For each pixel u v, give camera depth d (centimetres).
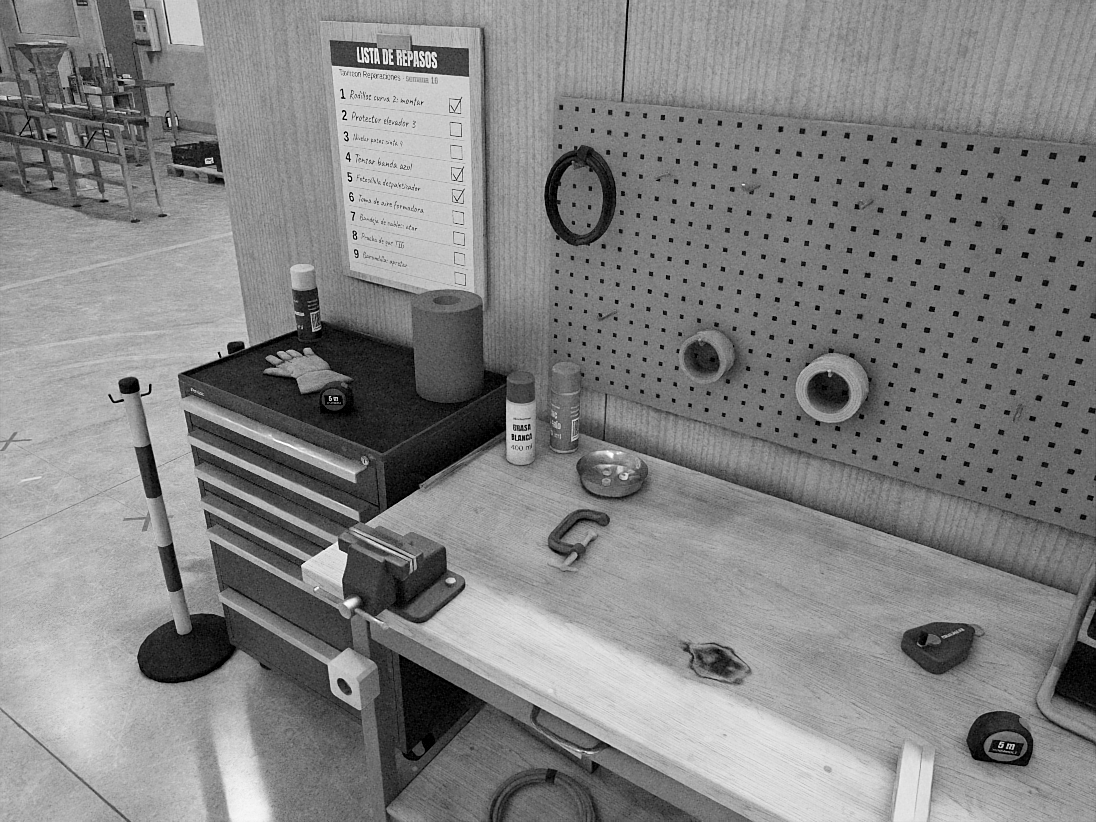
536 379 199.2
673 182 158.8
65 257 614.2
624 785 182.0
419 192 196.5
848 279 146.8
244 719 227.7
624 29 155.6
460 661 131.1
